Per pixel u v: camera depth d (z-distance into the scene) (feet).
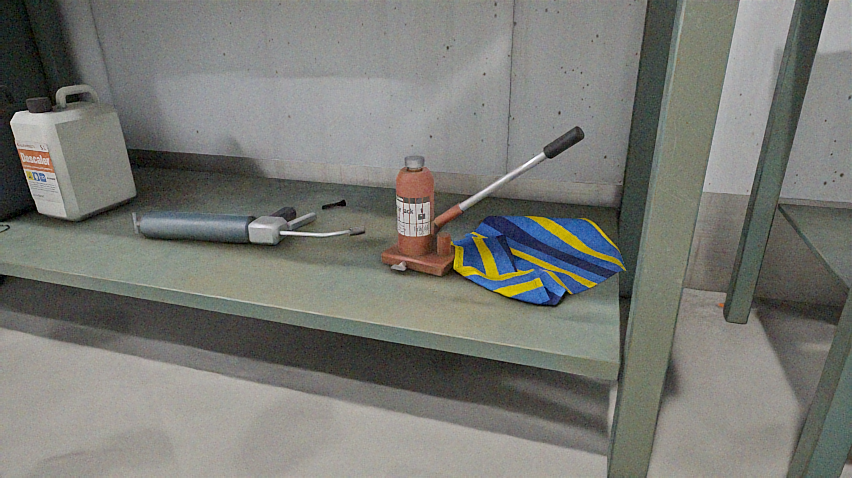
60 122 3.640
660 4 3.306
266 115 4.769
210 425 2.905
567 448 2.714
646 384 2.266
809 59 3.033
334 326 2.692
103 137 3.938
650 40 3.395
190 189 4.568
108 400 3.104
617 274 3.023
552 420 2.897
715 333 3.626
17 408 3.054
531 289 2.751
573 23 3.744
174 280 3.043
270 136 4.839
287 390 3.159
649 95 3.516
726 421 2.869
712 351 3.441
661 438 2.766
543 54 3.880
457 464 2.631
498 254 3.200
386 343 3.581
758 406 2.971
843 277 2.452
